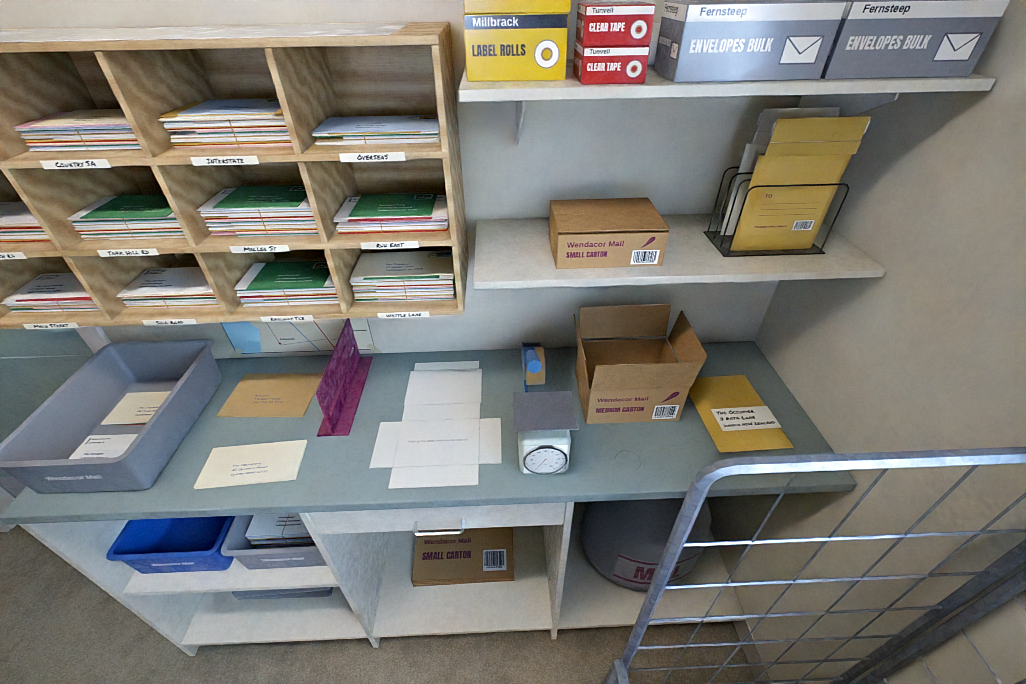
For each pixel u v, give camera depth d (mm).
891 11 661
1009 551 682
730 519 1605
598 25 658
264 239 888
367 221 891
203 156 766
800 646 1238
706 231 1055
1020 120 680
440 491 1009
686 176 1087
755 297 1314
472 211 1122
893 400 917
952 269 789
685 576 1486
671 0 725
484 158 1044
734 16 657
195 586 1271
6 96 769
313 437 1132
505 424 1157
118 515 981
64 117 810
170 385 1279
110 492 1017
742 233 949
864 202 974
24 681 1492
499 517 1069
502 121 997
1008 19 691
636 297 1299
